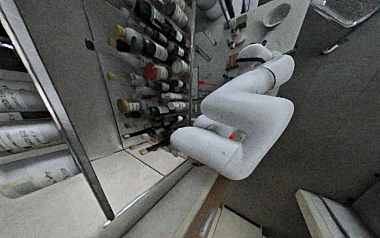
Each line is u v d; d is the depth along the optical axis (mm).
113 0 326
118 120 602
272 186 1477
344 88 879
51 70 374
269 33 460
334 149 1019
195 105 798
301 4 395
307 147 1131
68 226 530
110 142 596
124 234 814
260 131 134
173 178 1304
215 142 167
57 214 484
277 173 1387
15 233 397
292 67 226
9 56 119
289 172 1302
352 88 856
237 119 151
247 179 1676
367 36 755
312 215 986
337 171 1052
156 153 935
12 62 123
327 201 1137
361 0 527
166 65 423
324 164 1093
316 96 983
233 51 567
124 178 729
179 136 194
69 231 539
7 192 139
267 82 219
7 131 132
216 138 175
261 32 481
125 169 718
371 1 514
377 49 748
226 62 604
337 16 578
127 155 704
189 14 311
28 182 151
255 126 140
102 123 541
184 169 1506
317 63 922
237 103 145
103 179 614
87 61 442
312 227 938
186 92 406
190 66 363
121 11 332
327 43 861
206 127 354
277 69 210
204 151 165
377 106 815
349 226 907
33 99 152
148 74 401
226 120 165
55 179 173
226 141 170
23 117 255
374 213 840
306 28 899
